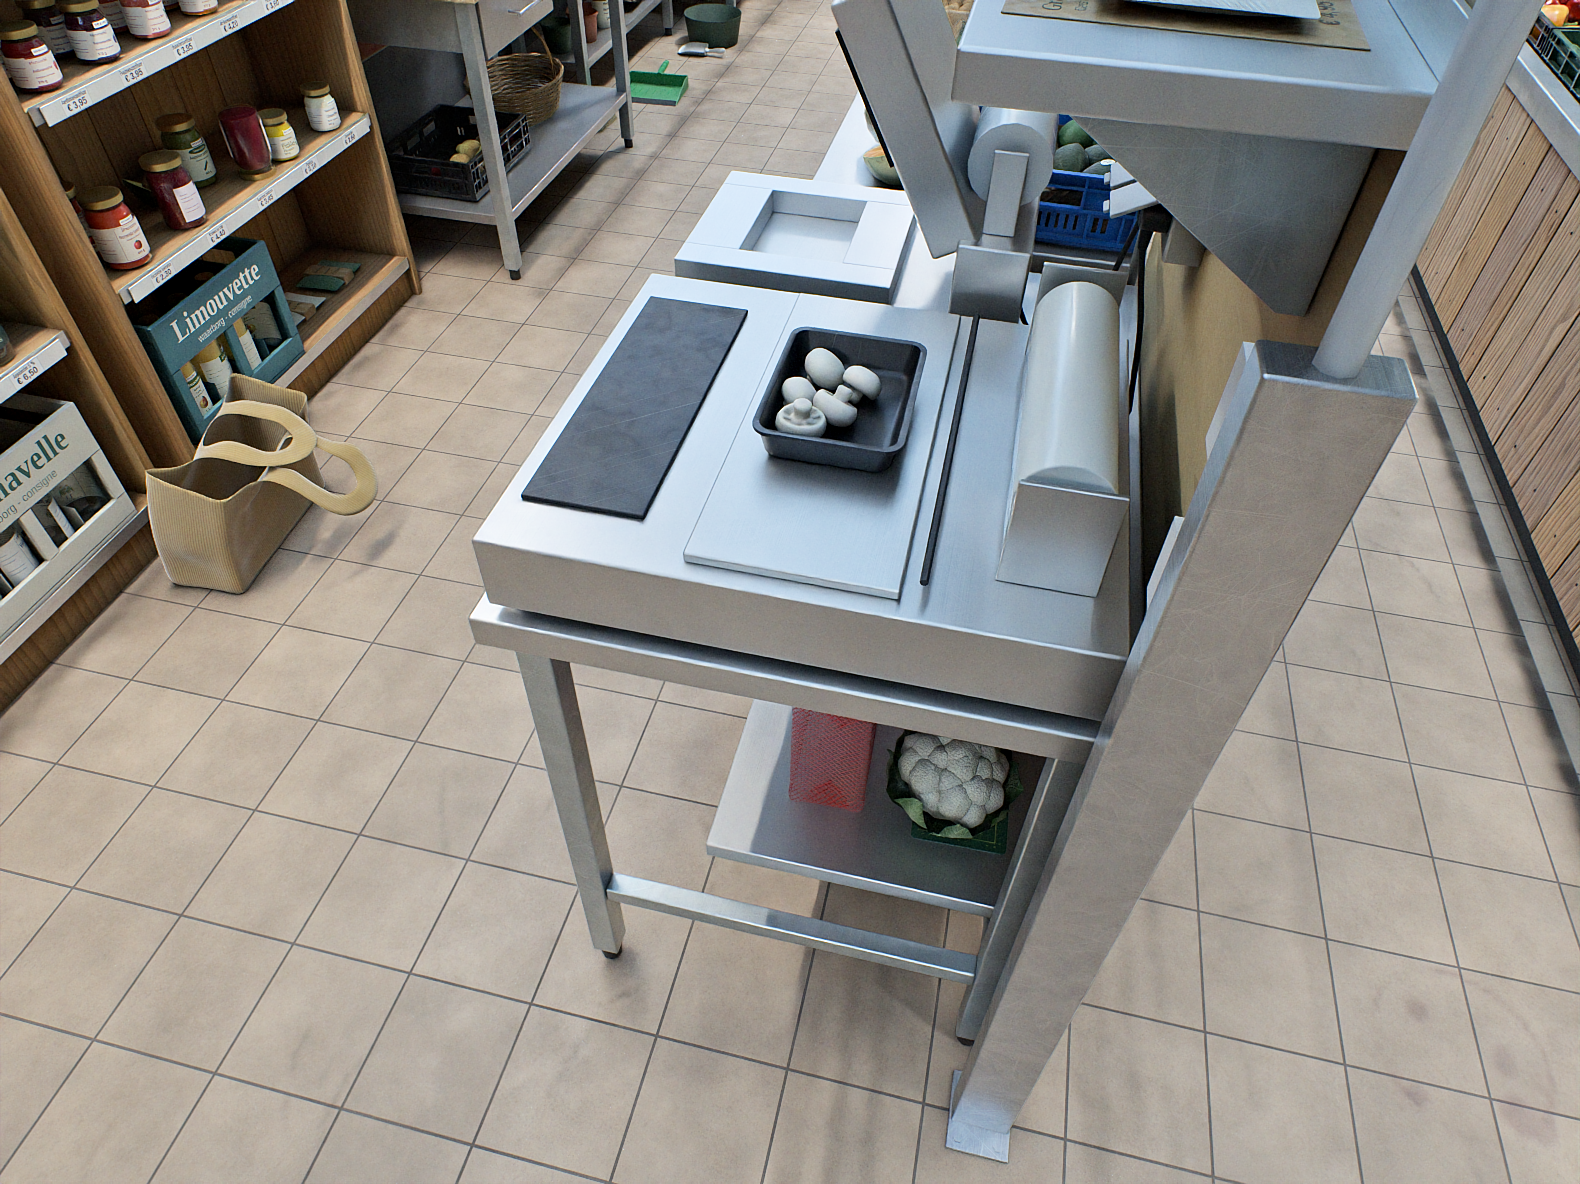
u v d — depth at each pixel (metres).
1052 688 0.890
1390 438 0.545
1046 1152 1.397
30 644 1.922
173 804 1.756
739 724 1.901
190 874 1.664
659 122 3.926
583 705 1.925
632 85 4.187
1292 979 1.576
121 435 2.033
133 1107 1.414
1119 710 0.755
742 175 1.486
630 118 3.672
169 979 1.542
